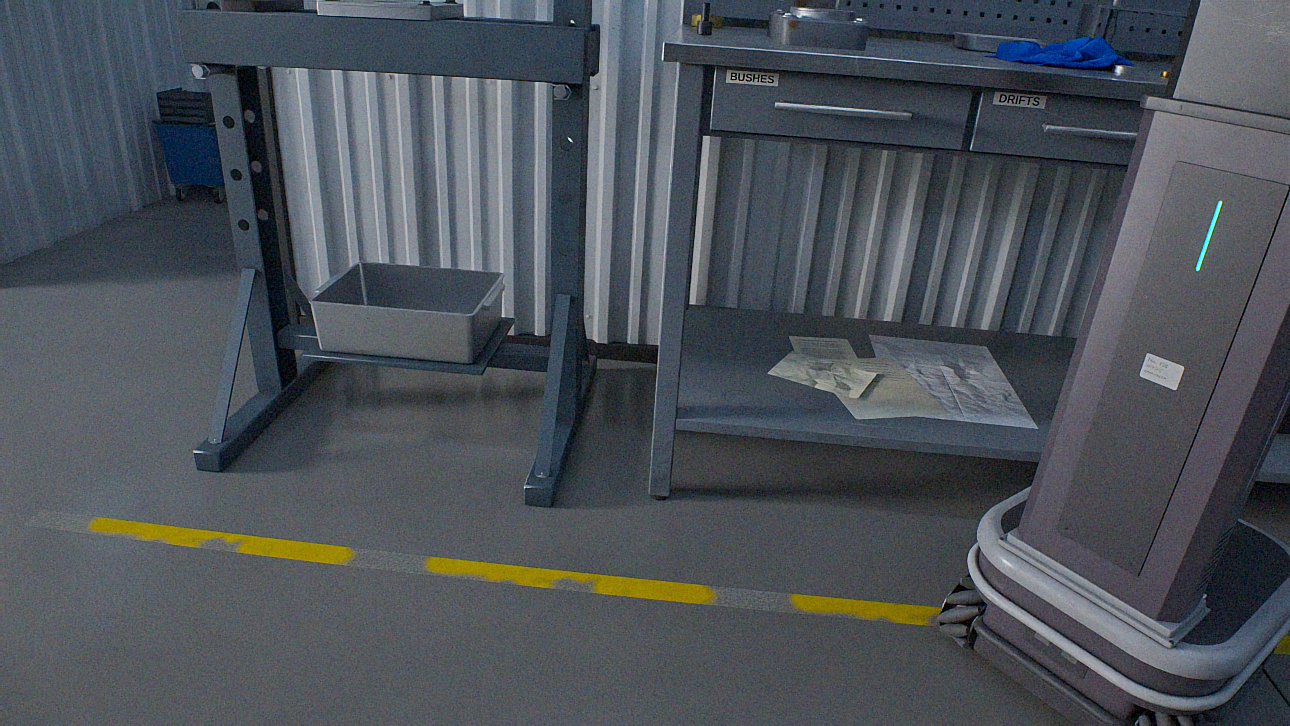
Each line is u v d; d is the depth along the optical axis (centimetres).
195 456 166.8
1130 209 96.7
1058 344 206.9
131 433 179.7
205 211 338.5
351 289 189.7
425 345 172.3
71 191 298.2
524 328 229.6
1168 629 102.9
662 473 166.1
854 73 127.0
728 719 119.5
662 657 130.0
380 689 120.5
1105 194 200.0
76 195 301.8
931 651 134.2
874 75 126.9
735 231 212.0
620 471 178.3
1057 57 138.3
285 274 192.1
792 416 164.0
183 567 141.5
